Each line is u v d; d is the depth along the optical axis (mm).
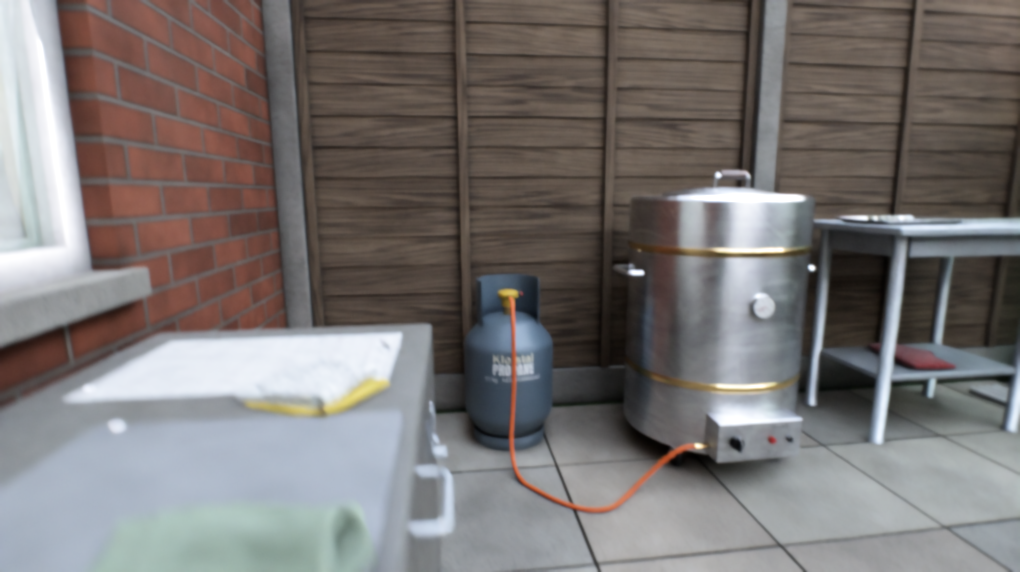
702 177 2090
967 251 1706
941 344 2142
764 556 1234
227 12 1474
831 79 2082
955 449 1731
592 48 1949
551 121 1981
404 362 837
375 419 614
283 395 655
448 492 517
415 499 514
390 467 505
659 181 2071
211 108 1362
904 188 2202
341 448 544
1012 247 1724
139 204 1030
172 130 1162
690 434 1566
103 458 522
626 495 1479
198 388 725
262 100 1748
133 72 1017
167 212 1134
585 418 2016
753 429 1477
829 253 2005
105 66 931
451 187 1978
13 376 715
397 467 513
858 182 2173
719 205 1429
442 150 1951
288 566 336
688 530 1335
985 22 2120
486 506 1450
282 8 1757
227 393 706
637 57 1974
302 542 343
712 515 1396
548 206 2036
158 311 1088
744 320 1468
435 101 1915
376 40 1856
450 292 2049
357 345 931
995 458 1667
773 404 1533
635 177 2058
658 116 2021
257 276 1664
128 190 994
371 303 2018
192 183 1250
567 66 1952
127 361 848
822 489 1511
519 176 1997
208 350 905
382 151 1926
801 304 1535
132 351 903
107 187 937
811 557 1227
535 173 2003
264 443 555
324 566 332
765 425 1479
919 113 2151
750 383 1502
